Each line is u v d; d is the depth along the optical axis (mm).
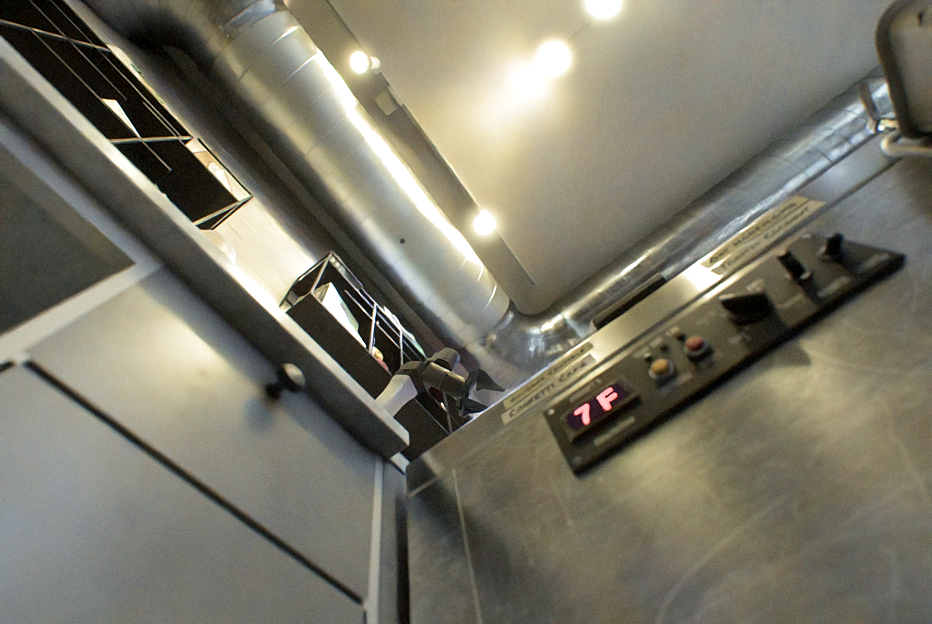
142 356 369
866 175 477
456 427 1929
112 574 253
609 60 2785
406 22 2577
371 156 2366
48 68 1086
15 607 212
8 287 468
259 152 2724
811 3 2812
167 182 1402
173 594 274
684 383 414
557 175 3000
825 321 382
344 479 498
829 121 2720
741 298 420
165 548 287
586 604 329
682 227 2853
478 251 3120
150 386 357
